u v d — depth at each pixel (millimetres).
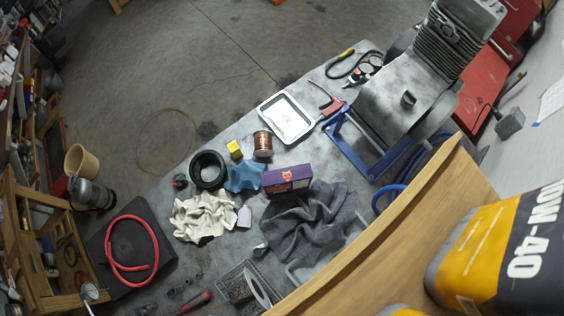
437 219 189
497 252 102
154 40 2164
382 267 178
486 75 868
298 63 1975
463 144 748
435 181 201
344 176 718
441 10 382
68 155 1472
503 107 810
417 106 492
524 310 58
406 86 505
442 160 196
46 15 2762
